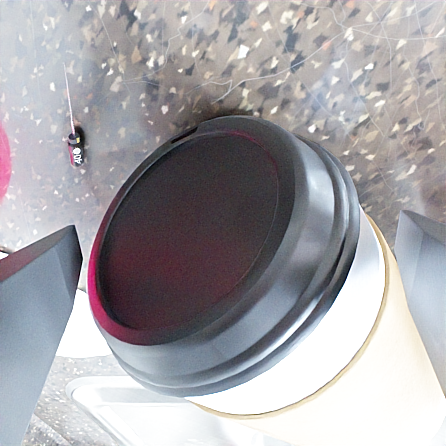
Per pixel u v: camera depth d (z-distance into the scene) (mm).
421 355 129
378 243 117
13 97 150
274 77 123
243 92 128
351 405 120
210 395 114
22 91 147
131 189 141
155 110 140
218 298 106
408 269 104
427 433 149
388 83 115
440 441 472
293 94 125
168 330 109
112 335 121
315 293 98
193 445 309
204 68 126
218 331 101
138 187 141
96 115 147
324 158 110
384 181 136
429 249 93
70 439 366
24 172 173
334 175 106
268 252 99
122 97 140
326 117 127
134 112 143
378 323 111
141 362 116
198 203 122
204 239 116
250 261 104
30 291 109
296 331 99
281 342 100
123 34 125
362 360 112
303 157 104
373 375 117
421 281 97
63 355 262
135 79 134
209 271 111
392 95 117
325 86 121
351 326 107
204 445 304
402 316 119
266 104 129
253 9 112
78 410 320
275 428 128
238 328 100
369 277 108
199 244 116
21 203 185
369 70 114
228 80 127
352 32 109
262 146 111
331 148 133
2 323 100
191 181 127
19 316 105
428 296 95
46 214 186
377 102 120
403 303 119
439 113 117
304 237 98
